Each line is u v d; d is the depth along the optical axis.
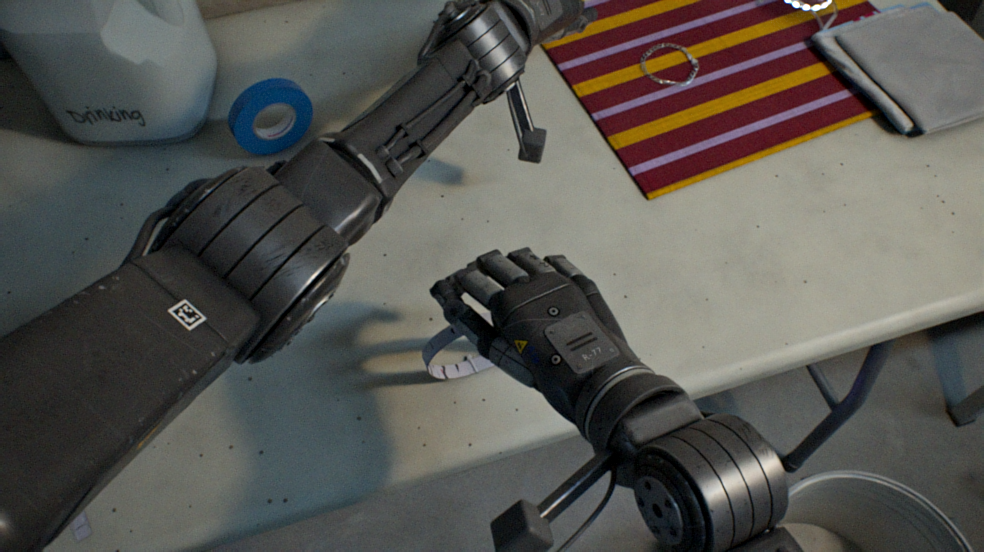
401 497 1.359
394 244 0.749
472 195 0.780
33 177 0.795
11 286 0.726
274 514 0.619
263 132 0.792
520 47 0.639
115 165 0.803
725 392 1.460
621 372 0.469
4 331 0.701
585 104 0.840
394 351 0.689
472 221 0.763
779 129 0.820
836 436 1.414
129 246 0.750
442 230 0.758
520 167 0.799
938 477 1.374
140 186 0.788
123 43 0.717
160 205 0.775
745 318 0.705
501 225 0.761
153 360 0.316
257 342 0.409
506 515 0.417
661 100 0.842
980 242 0.748
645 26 0.904
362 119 0.529
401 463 0.636
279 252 0.406
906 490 1.093
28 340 0.286
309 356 0.687
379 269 0.735
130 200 0.779
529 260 0.561
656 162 0.797
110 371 0.300
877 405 1.445
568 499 0.431
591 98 0.844
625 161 0.798
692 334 0.697
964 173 0.792
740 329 0.699
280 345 0.427
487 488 1.367
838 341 0.697
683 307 0.711
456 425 0.653
